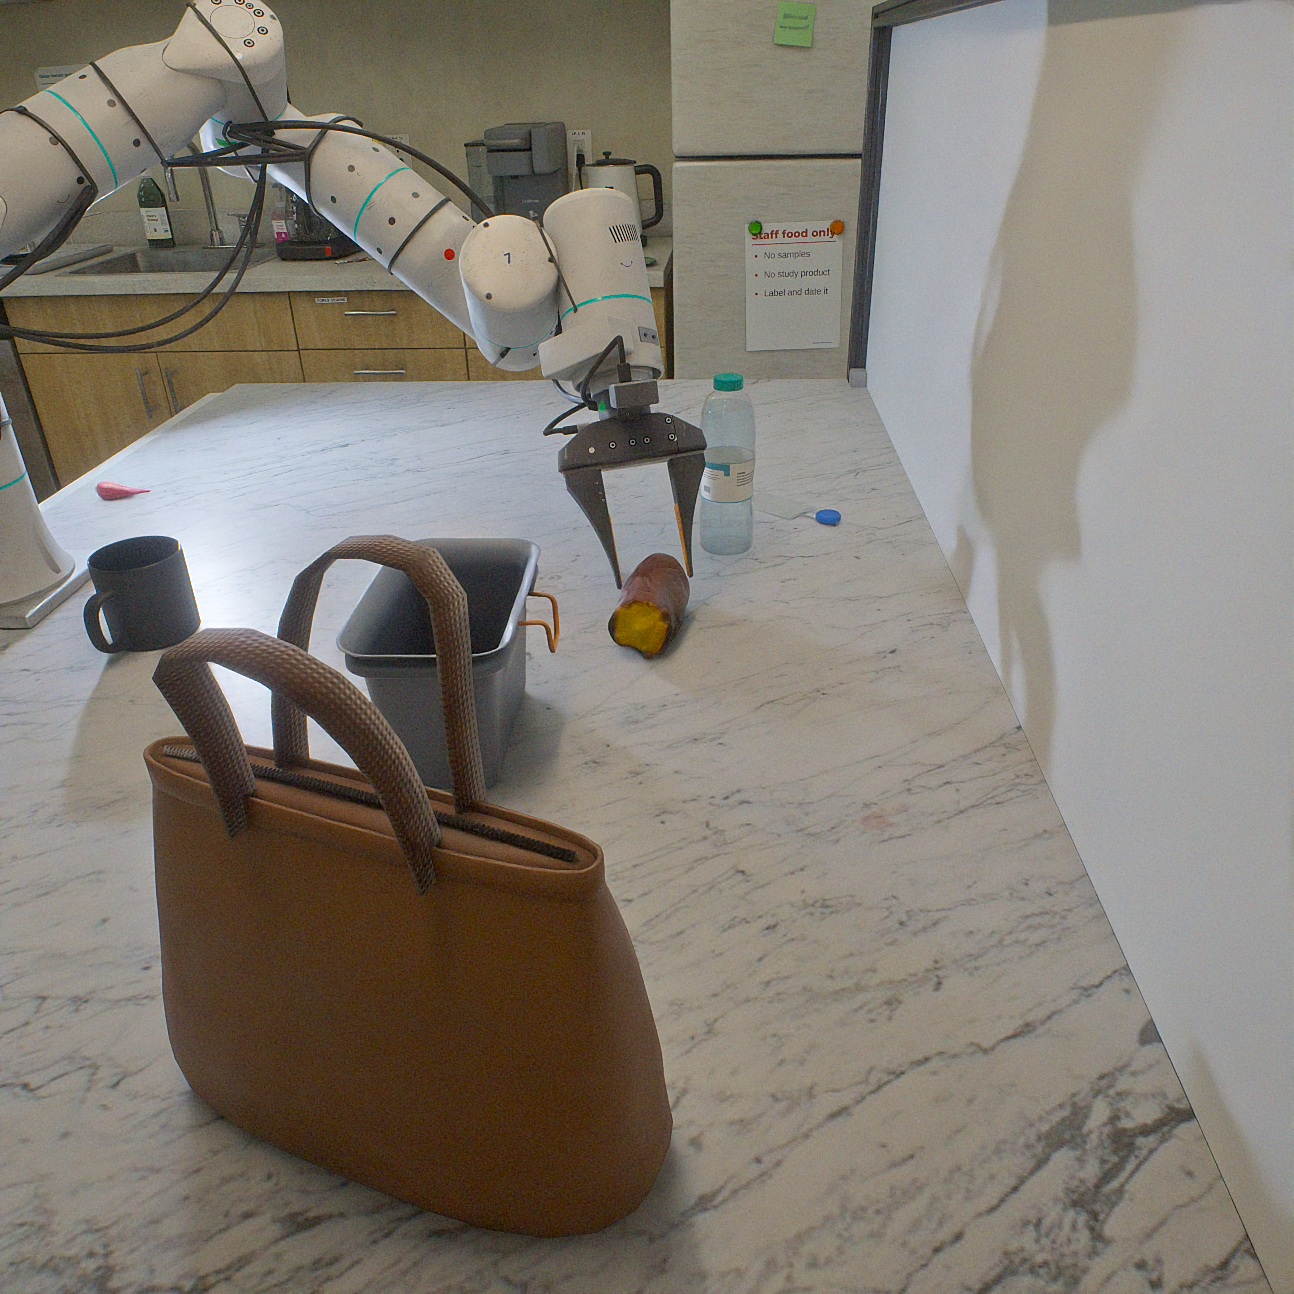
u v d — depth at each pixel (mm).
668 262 2617
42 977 656
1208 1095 537
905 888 712
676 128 2166
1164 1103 559
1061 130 785
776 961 657
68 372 2750
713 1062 591
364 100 2890
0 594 1092
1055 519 796
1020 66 892
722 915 693
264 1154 545
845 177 2185
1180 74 580
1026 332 874
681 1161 537
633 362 1020
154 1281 487
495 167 2613
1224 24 528
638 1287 481
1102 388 700
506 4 2743
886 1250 493
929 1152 538
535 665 990
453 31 2786
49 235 969
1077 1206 509
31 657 1027
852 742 866
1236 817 513
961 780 817
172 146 1050
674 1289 480
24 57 2902
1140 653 634
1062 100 782
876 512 1306
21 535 1101
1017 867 727
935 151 1244
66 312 2667
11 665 1013
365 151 1110
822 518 1266
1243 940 504
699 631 1042
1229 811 521
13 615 1076
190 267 2997
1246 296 507
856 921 686
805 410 1696
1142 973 623
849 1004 625
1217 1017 529
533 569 851
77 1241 504
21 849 768
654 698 934
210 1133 556
